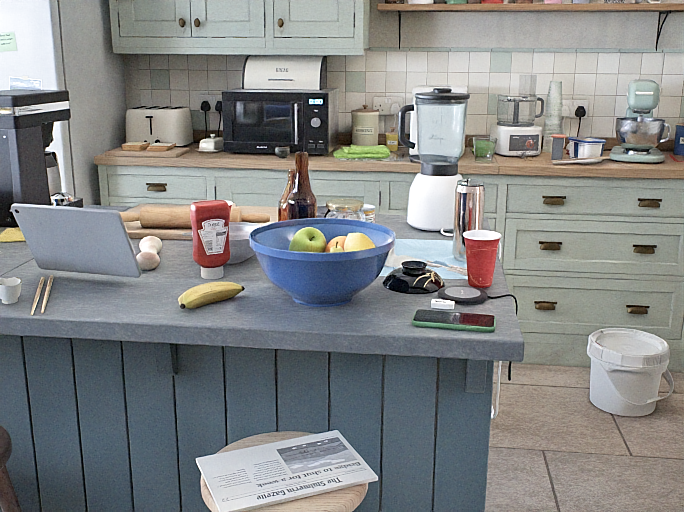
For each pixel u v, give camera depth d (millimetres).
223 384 1738
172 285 1610
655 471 2631
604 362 2995
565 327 3446
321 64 3579
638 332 3182
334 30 3483
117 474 1835
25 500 1887
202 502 1826
